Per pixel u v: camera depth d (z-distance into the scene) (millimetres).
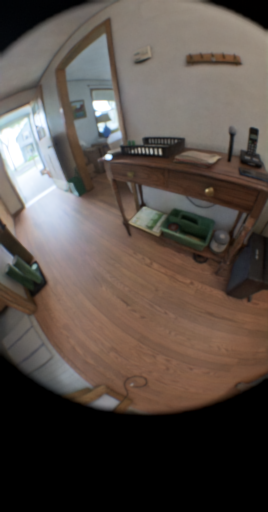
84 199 1839
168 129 738
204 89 462
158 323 574
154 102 663
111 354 388
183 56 366
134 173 667
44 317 519
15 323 329
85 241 1184
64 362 236
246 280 425
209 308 594
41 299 647
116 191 883
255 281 392
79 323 553
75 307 653
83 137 2686
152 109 702
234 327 426
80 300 706
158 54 410
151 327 555
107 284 824
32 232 1342
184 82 488
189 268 865
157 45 358
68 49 484
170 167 498
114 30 292
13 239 775
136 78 592
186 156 517
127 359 365
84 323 560
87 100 2315
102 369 273
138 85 625
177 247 1034
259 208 370
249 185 344
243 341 310
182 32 225
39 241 1204
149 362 346
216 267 824
